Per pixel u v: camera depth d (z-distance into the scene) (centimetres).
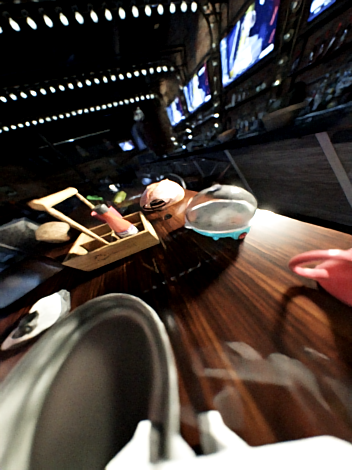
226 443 7.1
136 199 72.8
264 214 28.6
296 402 8.9
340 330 11.2
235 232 21.3
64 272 30.0
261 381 10.1
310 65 186.9
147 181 123.6
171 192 44.7
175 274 21.0
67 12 189.4
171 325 15.0
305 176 96.1
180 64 386.0
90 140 893.7
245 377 10.4
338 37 171.0
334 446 6.0
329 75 193.7
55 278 28.9
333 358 10.1
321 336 11.2
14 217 491.1
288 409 8.8
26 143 786.2
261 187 134.6
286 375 10.0
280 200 125.7
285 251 19.3
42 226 38.8
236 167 145.0
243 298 15.4
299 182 102.0
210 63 317.2
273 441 8.1
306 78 212.7
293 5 167.3
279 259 18.4
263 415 8.9
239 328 13.1
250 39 218.3
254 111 303.0
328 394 8.9
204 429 8.0
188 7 284.4
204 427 8.1
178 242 28.2
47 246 47.1
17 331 16.6
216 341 12.7
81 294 22.8
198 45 314.5
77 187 1064.4
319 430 8.0
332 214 96.9
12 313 23.3
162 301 17.7
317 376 9.6
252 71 262.4
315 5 158.0
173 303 17.1
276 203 131.5
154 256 26.3
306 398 9.0
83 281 25.5
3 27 293.5
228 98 333.0
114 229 24.3
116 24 263.8
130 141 976.5
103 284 23.4
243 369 10.8
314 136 79.3
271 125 90.8
